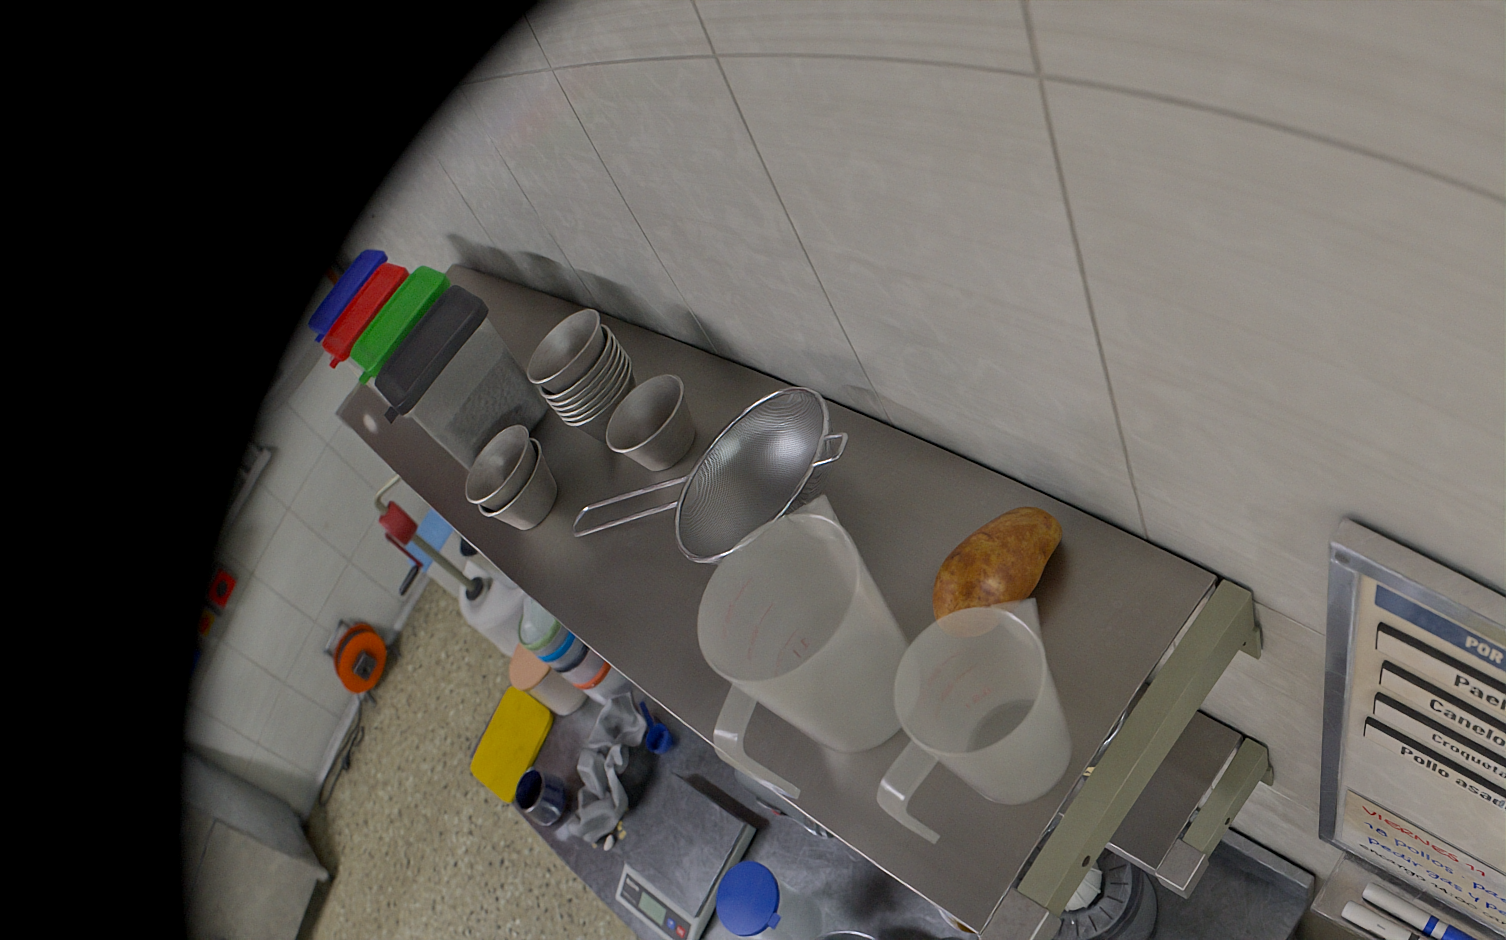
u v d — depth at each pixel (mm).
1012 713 647
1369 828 949
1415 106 273
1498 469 435
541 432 741
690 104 406
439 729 2399
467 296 591
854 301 567
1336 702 718
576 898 2253
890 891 1382
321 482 1876
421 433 760
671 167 482
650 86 395
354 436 1935
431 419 604
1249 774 947
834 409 727
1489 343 365
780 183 464
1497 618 515
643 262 642
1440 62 251
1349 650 633
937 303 528
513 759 1430
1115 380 524
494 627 1898
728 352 746
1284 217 352
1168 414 531
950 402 643
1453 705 619
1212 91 302
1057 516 692
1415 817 856
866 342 615
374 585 2324
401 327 592
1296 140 310
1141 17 276
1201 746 953
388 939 2201
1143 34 284
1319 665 735
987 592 627
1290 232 359
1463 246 324
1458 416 416
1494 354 369
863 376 668
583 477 720
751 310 646
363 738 2396
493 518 714
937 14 299
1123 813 667
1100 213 395
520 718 1452
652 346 764
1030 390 578
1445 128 276
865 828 628
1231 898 1383
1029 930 611
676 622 673
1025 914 614
